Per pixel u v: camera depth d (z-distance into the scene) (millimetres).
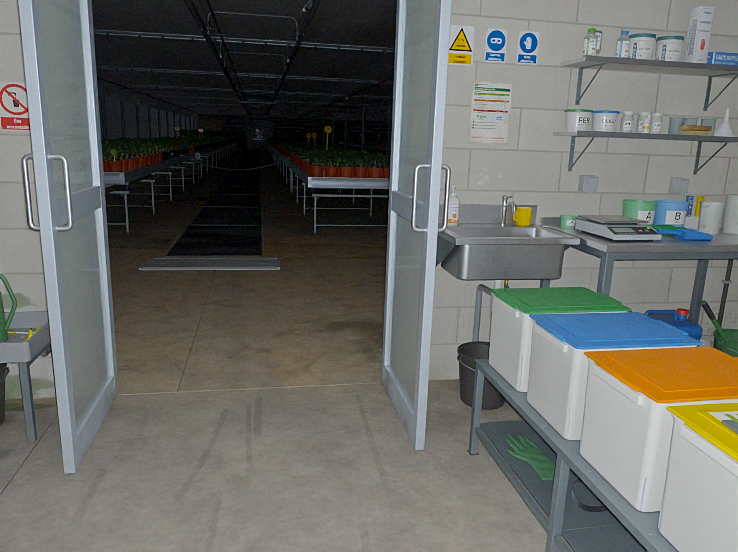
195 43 9908
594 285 3223
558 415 1779
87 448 2346
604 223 2691
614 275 3232
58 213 2035
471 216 2983
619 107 3005
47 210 1954
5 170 2547
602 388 1542
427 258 2243
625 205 2957
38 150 1906
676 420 1270
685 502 1247
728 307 3424
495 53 2818
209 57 11717
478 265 2601
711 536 1174
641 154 3090
